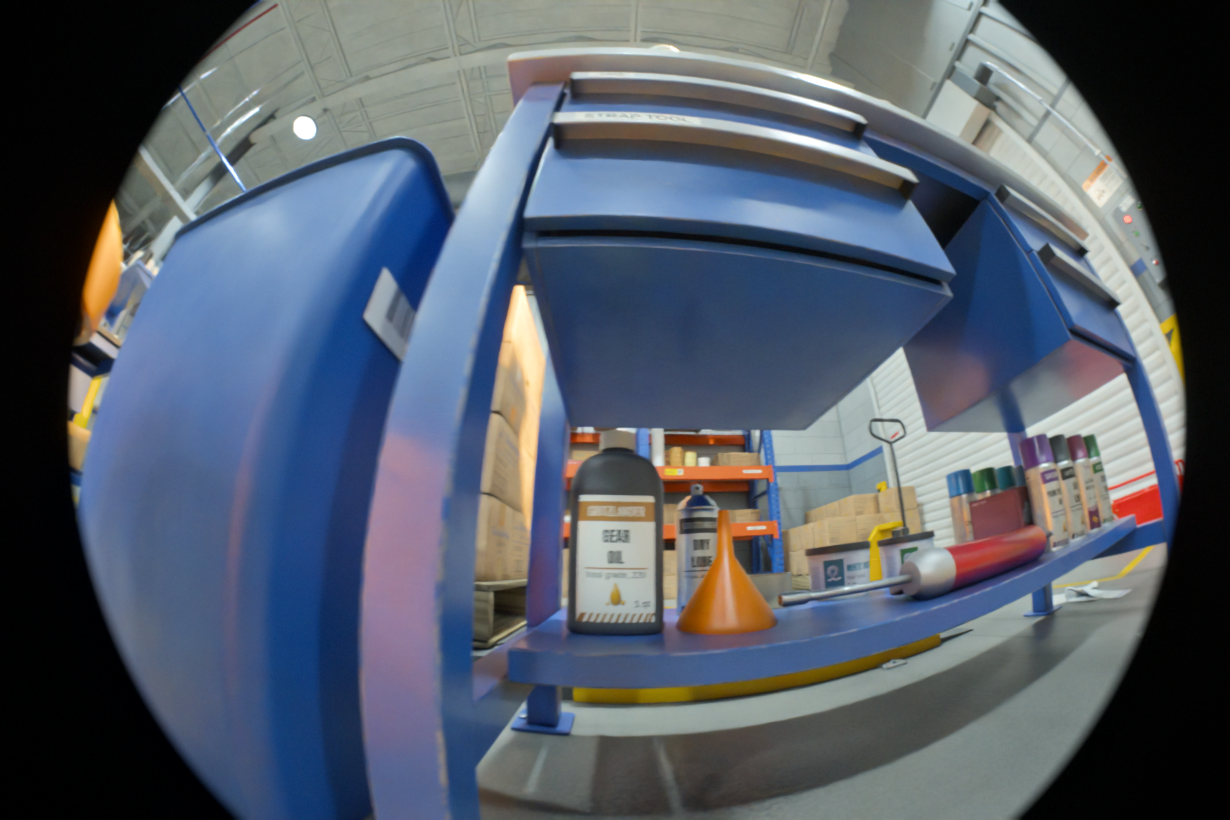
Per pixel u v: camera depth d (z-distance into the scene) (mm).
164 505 133
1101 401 953
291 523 174
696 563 472
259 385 169
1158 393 567
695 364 436
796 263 276
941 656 522
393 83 2735
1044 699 199
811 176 305
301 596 172
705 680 243
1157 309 528
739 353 410
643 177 282
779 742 367
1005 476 583
